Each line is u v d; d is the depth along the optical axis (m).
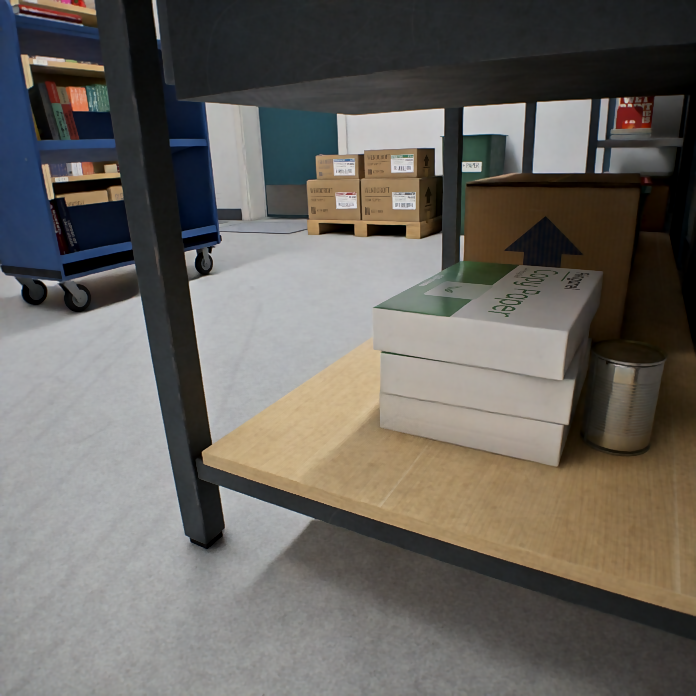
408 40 0.434
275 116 4.258
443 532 0.474
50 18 1.685
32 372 1.312
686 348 0.854
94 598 0.606
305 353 1.362
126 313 1.808
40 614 0.584
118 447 0.942
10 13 1.452
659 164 2.909
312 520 0.732
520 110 3.178
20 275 1.857
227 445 0.622
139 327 1.643
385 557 0.657
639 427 0.551
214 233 2.366
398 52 0.442
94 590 0.618
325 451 0.601
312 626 0.562
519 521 0.472
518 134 3.229
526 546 0.441
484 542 0.455
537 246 0.887
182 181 2.359
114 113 0.506
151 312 0.574
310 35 0.475
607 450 0.568
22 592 0.616
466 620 0.560
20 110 1.563
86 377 1.266
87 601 0.602
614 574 0.405
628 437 0.555
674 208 1.944
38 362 1.380
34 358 1.411
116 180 3.876
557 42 0.382
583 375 0.706
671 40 0.347
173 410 0.612
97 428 1.014
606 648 0.515
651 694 0.465
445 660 0.515
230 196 4.498
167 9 0.541
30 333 1.635
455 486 0.527
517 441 0.562
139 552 0.680
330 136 4.079
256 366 1.290
